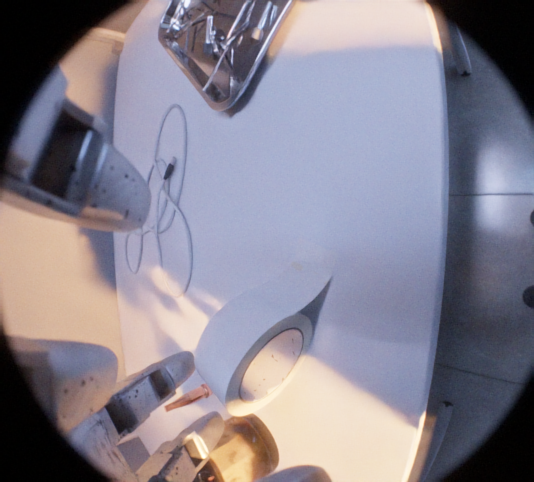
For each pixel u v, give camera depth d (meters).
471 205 0.747
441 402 0.825
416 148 0.150
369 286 0.178
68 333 0.605
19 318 0.514
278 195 0.235
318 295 0.210
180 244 0.382
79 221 0.062
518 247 0.660
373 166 0.171
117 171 0.064
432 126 0.143
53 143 0.055
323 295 0.206
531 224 0.630
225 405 0.159
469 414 0.754
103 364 0.066
